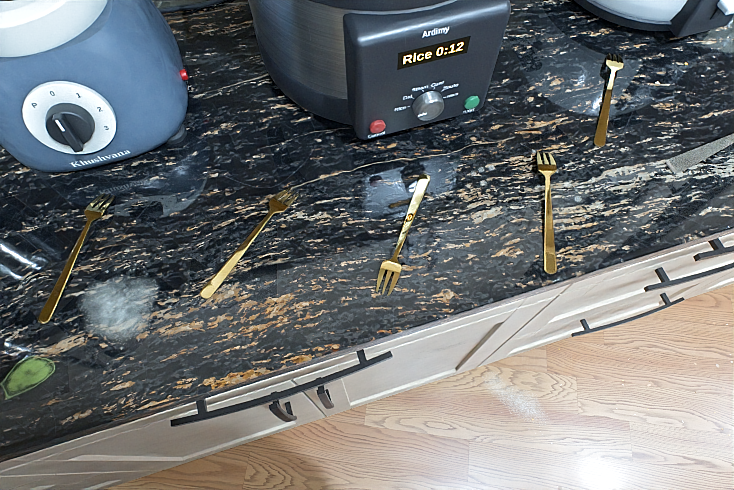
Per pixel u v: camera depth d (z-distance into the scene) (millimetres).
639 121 589
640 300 1050
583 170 561
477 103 533
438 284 504
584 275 513
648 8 600
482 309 509
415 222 534
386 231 530
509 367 1366
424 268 512
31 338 483
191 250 522
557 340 1264
